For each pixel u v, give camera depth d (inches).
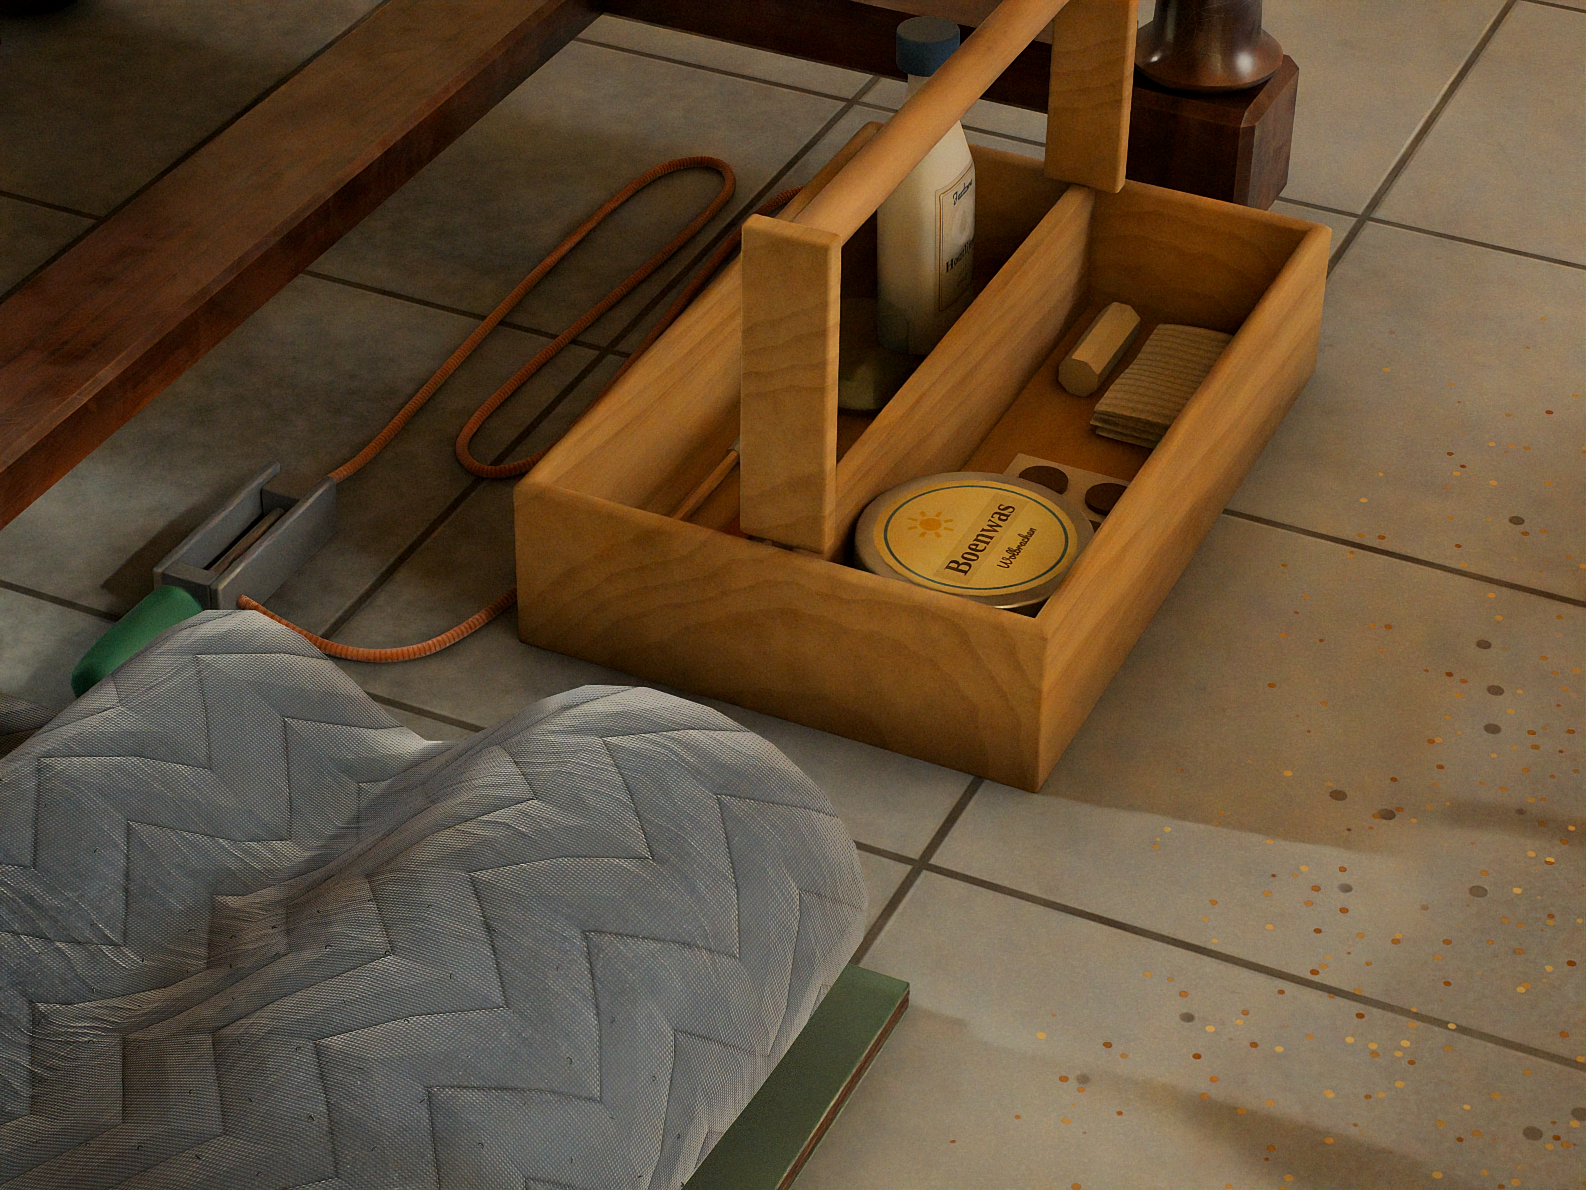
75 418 59.06
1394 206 74.85
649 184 75.23
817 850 50.20
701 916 48.19
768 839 49.54
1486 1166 51.26
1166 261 69.05
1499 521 65.06
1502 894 56.30
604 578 59.89
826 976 50.64
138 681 52.77
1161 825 57.63
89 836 50.05
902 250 67.51
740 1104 48.81
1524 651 61.72
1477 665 61.36
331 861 50.48
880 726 58.95
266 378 68.62
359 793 52.28
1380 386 68.89
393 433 66.81
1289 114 70.88
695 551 58.67
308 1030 45.83
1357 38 81.39
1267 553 64.11
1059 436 66.56
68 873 49.61
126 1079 46.60
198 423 67.25
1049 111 67.88
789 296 55.44
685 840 48.70
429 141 68.16
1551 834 57.56
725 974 48.20
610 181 75.32
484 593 62.77
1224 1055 53.13
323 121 67.22
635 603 59.89
